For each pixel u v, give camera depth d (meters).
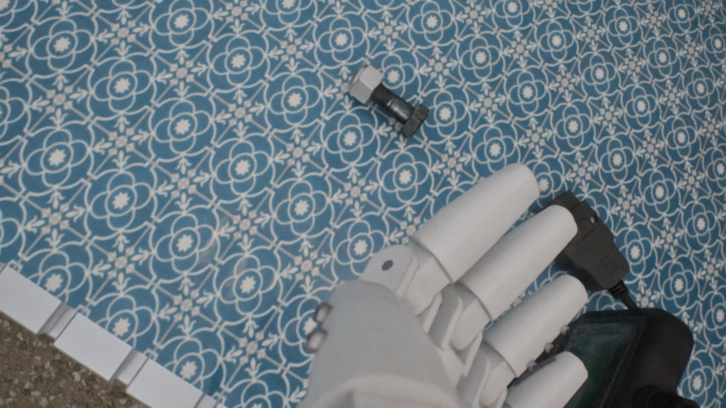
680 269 0.334
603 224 0.296
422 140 0.306
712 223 0.350
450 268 0.094
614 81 0.354
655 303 0.323
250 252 0.267
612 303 0.315
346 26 0.310
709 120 0.370
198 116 0.276
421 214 0.296
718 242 0.347
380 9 0.319
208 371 0.250
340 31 0.308
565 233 0.110
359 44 0.310
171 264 0.256
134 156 0.263
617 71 0.357
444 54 0.323
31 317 0.236
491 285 0.105
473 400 0.106
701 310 0.331
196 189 0.267
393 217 0.291
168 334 0.249
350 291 0.055
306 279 0.271
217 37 0.288
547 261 0.110
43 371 0.893
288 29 0.300
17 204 0.244
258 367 0.256
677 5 0.388
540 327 0.113
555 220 0.109
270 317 0.262
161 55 0.278
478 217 0.094
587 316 0.221
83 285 0.244
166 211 0.261
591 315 0.218
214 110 0.278
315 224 0.279
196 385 0.247
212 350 0.252
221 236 0.265
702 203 0.351
